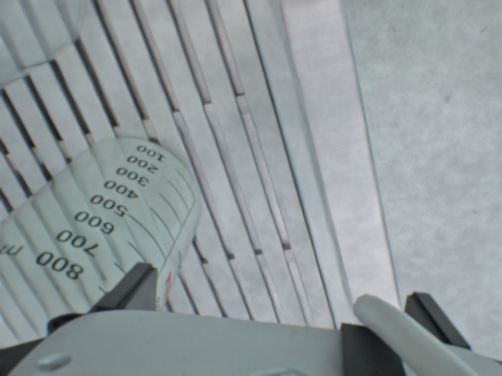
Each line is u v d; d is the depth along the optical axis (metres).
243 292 0.365
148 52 0.272
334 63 0.274
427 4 1.065
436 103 1.170
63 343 0.087
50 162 0.313
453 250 1.368
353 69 0.275
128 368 0.080
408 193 1.296
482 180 1.254
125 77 0.292
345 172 0.307
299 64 0.276
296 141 0.268
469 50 1.102
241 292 0.365
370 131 1.223
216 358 0.085
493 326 1.486
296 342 0.093
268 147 0.291
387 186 1.293
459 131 1.197
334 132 0.294
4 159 0.316
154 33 0.265
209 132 0.290
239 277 0.358
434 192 1.286
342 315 0.326
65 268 0.181
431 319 0.142
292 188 0.303
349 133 0.293
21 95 0.292
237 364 0.083
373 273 0.343
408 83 1.154
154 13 0.260
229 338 0.092
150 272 0.157
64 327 0.093
